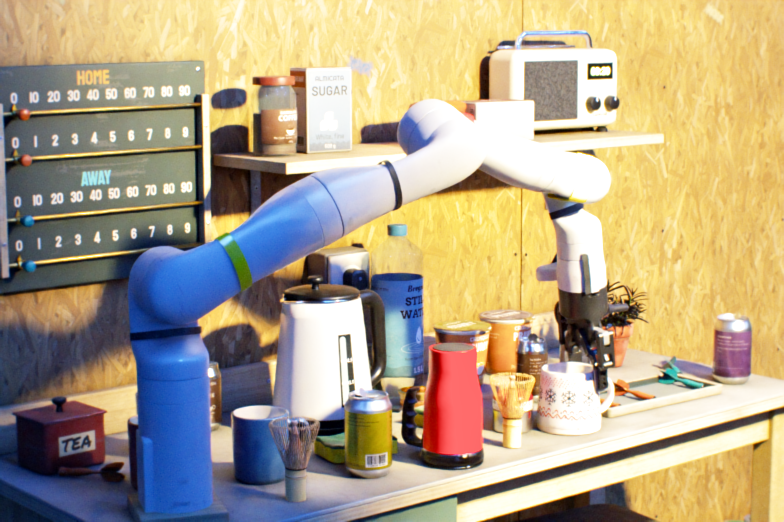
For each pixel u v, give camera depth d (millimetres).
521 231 2999
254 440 2166
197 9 2484
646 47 3165
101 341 2440
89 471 2209
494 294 2969
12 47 2289
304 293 2419
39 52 2318
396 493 2148
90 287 2417
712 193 3349
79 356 2418
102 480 2204
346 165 2454
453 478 2214
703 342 3385
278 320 2654
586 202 2346
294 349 2403
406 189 2078
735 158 3386
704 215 3340
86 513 2057
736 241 3420
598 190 2341
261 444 2167
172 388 1974
